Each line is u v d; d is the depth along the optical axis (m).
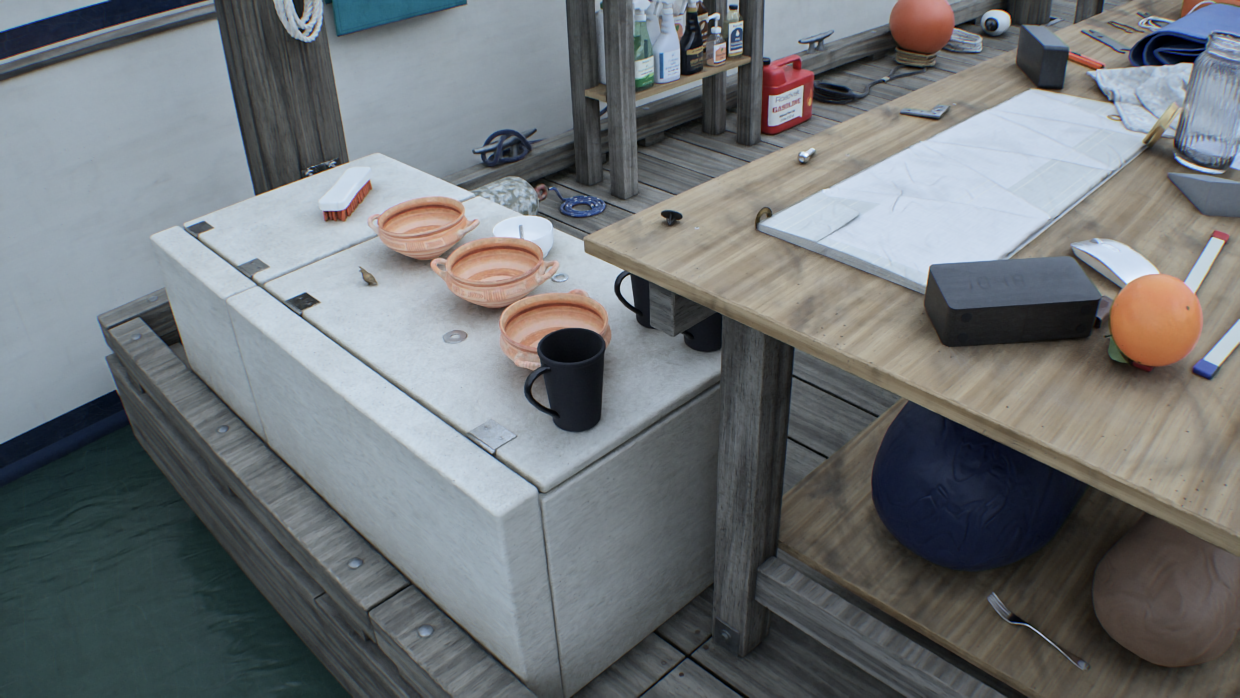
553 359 1.282
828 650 1.503
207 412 1.896
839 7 4.558
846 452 1.582
